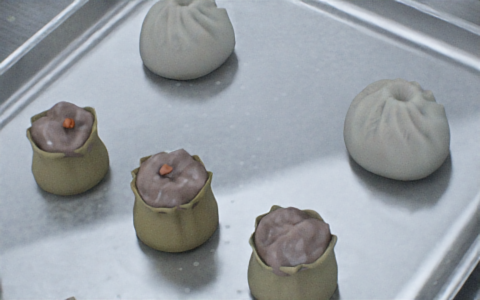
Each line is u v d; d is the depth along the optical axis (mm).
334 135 488
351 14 538
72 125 455
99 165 467
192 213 434
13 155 487
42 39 514
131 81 515
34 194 471
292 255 408
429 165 460
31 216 463
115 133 494
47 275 442
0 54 537
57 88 514
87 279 440
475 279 438
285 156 481
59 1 563
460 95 502
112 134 493
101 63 525
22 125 499
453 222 453
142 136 492
